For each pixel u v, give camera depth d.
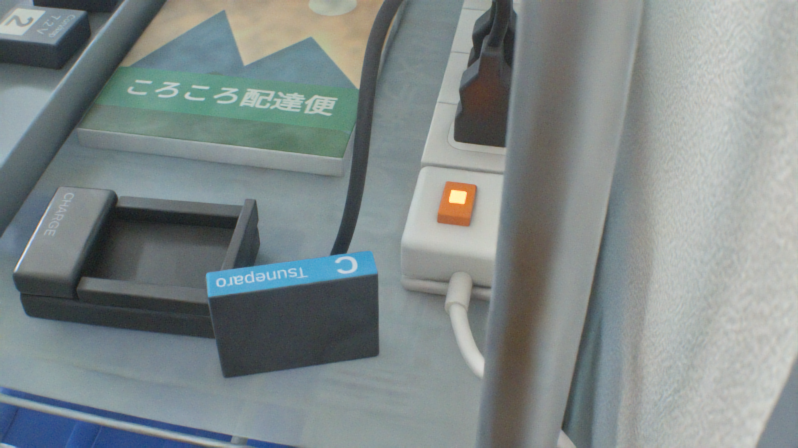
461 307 0.368
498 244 0.236
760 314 0.196
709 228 0.268
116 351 0.524
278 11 0.535
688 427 0.257
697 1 0.334
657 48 0.449
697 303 0.272
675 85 0.373
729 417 0.210
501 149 0.416
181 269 0.381
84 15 0.519
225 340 0.343
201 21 0.527
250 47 0.507
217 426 0.491
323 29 0.520
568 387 0.266
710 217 0.268
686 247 0.304
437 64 0.707
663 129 0.397
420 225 0.381
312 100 0.471
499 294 0.240
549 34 0.185
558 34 0.185
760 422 0.182
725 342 0.227
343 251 0.369
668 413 0.293
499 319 0.245
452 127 0.428
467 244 0.374
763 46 0.221
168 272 0.379
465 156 0.413
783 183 0.190
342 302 0.343
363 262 0.341
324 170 0.444
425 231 0.378
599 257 0.660
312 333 0.350
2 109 0.479
